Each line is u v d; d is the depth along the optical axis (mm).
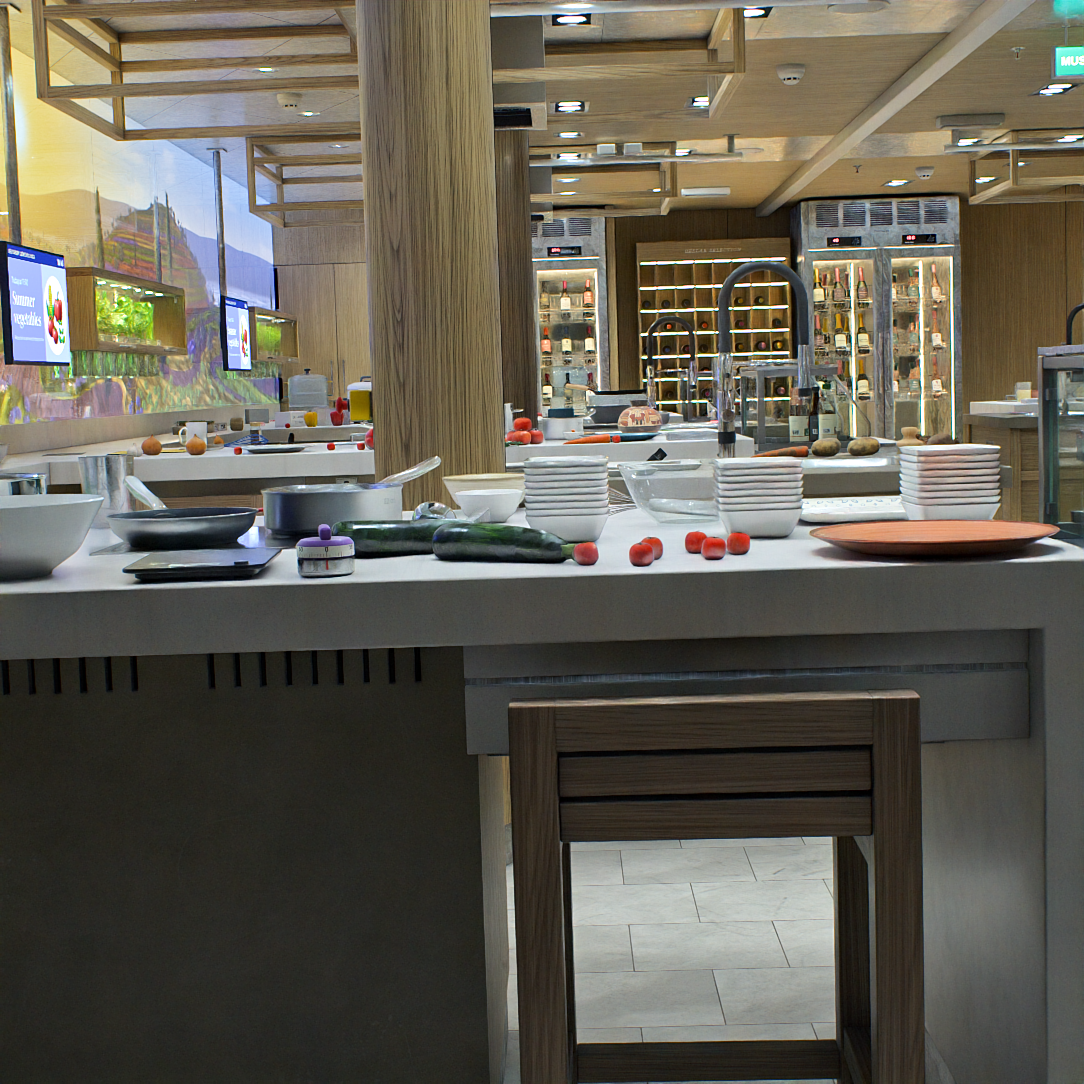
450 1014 2399
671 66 6081
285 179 11275
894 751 1998
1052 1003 2098
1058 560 2051
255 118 9517
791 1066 2395
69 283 7614
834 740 2000
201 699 2366
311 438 10359
